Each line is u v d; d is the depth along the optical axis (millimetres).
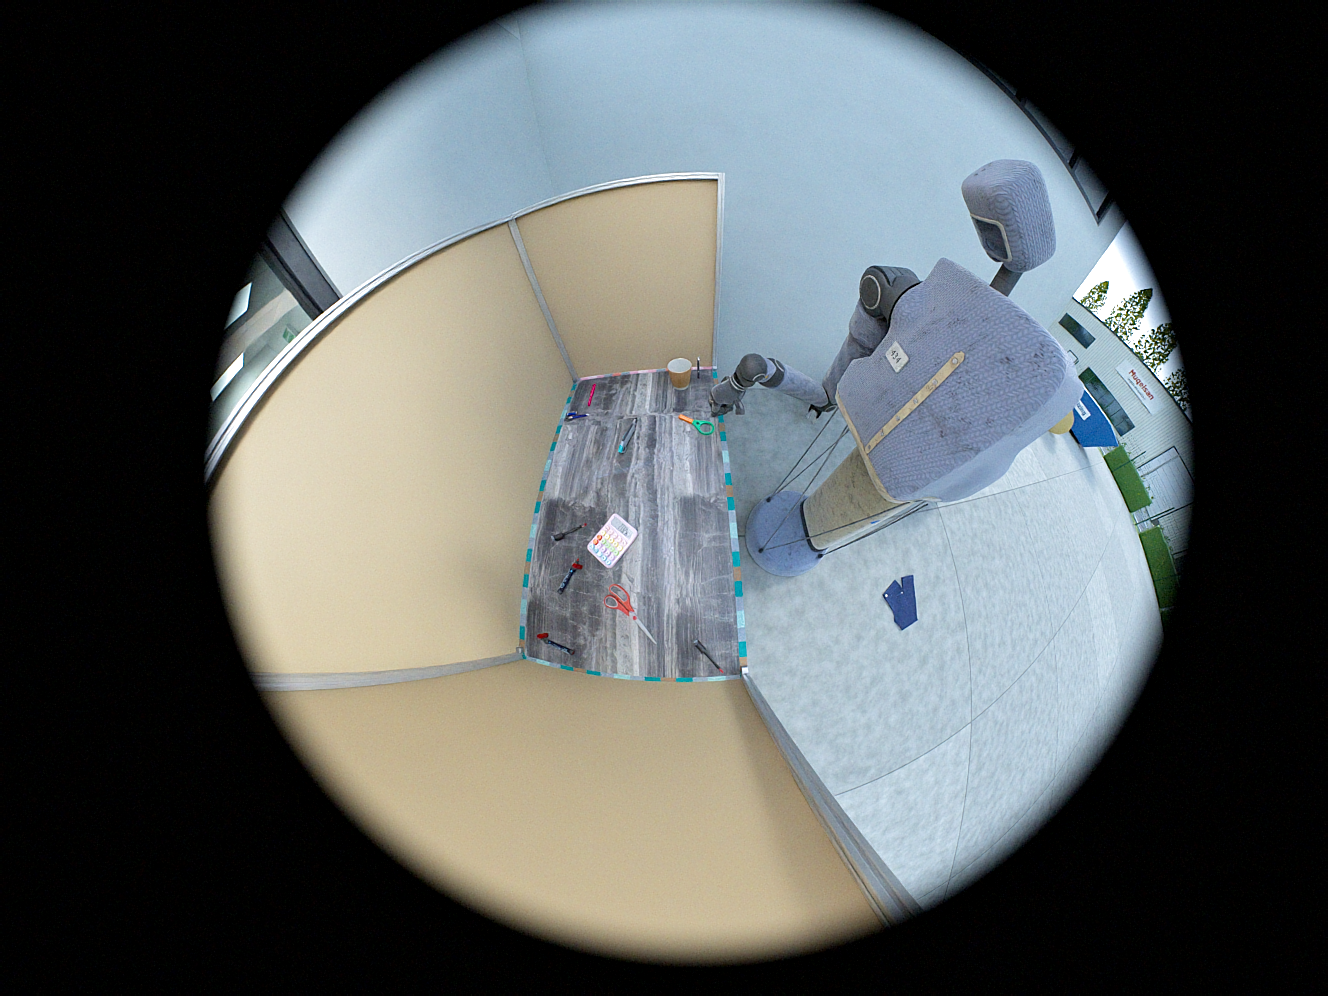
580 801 94
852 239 926
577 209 448
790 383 684
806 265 1145
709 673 526
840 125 347
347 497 147
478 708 197
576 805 87
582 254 592
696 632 585
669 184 422
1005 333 149
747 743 224
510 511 631
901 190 551
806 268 1164
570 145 453
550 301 726
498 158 272
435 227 232
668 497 786
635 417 956
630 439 903
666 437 903
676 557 692
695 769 172
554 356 885
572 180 628
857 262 1055
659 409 973
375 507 202
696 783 145
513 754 132
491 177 301
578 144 460
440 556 346
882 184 564
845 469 928
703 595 637
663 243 600
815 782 110
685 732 267
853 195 680
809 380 746
